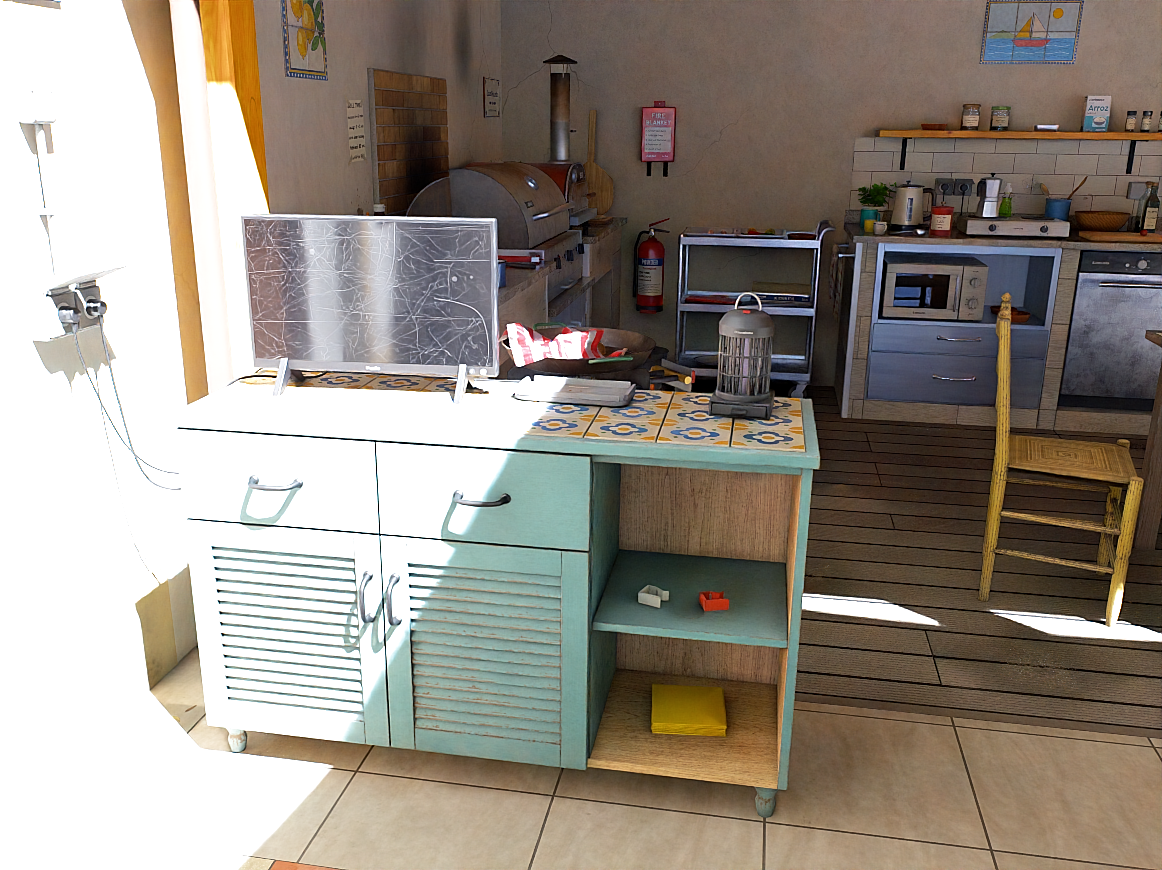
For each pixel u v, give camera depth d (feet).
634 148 18.143
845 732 8.006
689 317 18.835
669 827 6.901
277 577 7.018
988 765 7.609
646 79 17.772
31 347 6.886
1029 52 16.561
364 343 7.237
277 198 10.197
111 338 7.728
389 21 12.826
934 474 14.007
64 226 7.135
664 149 17.929
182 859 6.553
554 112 15.733
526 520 6.530
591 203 18.189
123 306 7.849
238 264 8.284
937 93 17.006
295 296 7.192
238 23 7.881
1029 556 9.939
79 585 7.537
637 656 8.147
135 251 7.955
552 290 13.172
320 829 6.846
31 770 7.127
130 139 7.806
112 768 7.468
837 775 7.473
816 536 11.840
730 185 18.029
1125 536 9.461
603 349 9.149
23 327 6.800
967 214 17.398
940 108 17.063
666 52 17.586
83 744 7.678
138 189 7.944
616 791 7.268
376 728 7.206
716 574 7.473
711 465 6.267
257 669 7.286
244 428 6.703
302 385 7.535
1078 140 16.801
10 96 6.555
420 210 12.716
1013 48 16.587
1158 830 6.920
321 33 10.878
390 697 7.109
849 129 17.412
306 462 6.696
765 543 7.677
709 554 7.784
